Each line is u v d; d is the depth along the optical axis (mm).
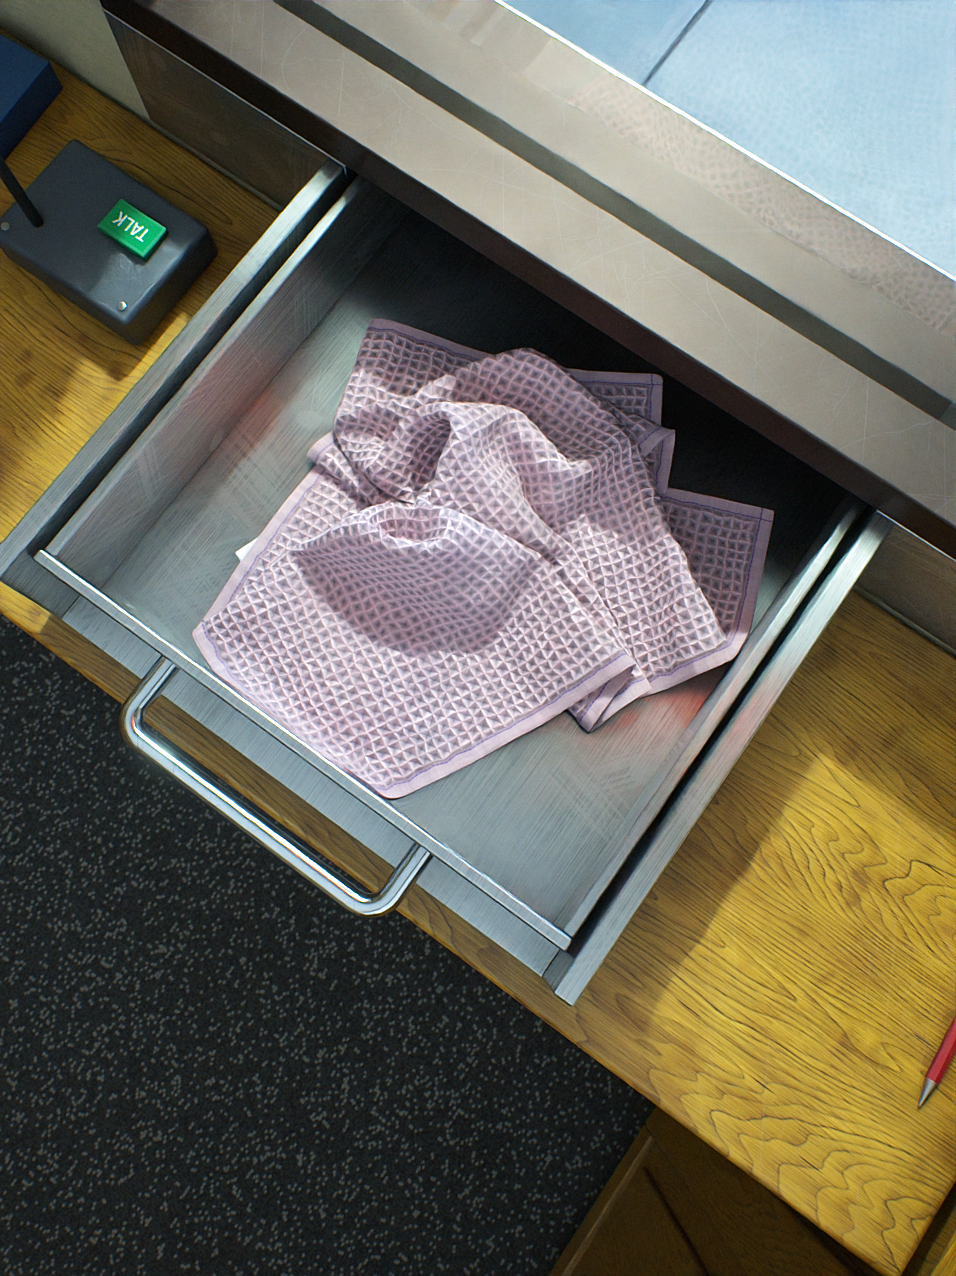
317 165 700
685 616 668
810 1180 651
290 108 660
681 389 739
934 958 678
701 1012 671
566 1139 1455
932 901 685
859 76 1806
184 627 704
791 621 664
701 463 727
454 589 666
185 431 678
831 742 707
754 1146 655
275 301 677
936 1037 668
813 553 655
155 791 1555
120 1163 1450
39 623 725
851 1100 660
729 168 642
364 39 661
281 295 679
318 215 687
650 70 1811
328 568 694
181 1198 1440
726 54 1816
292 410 736
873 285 625
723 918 683
